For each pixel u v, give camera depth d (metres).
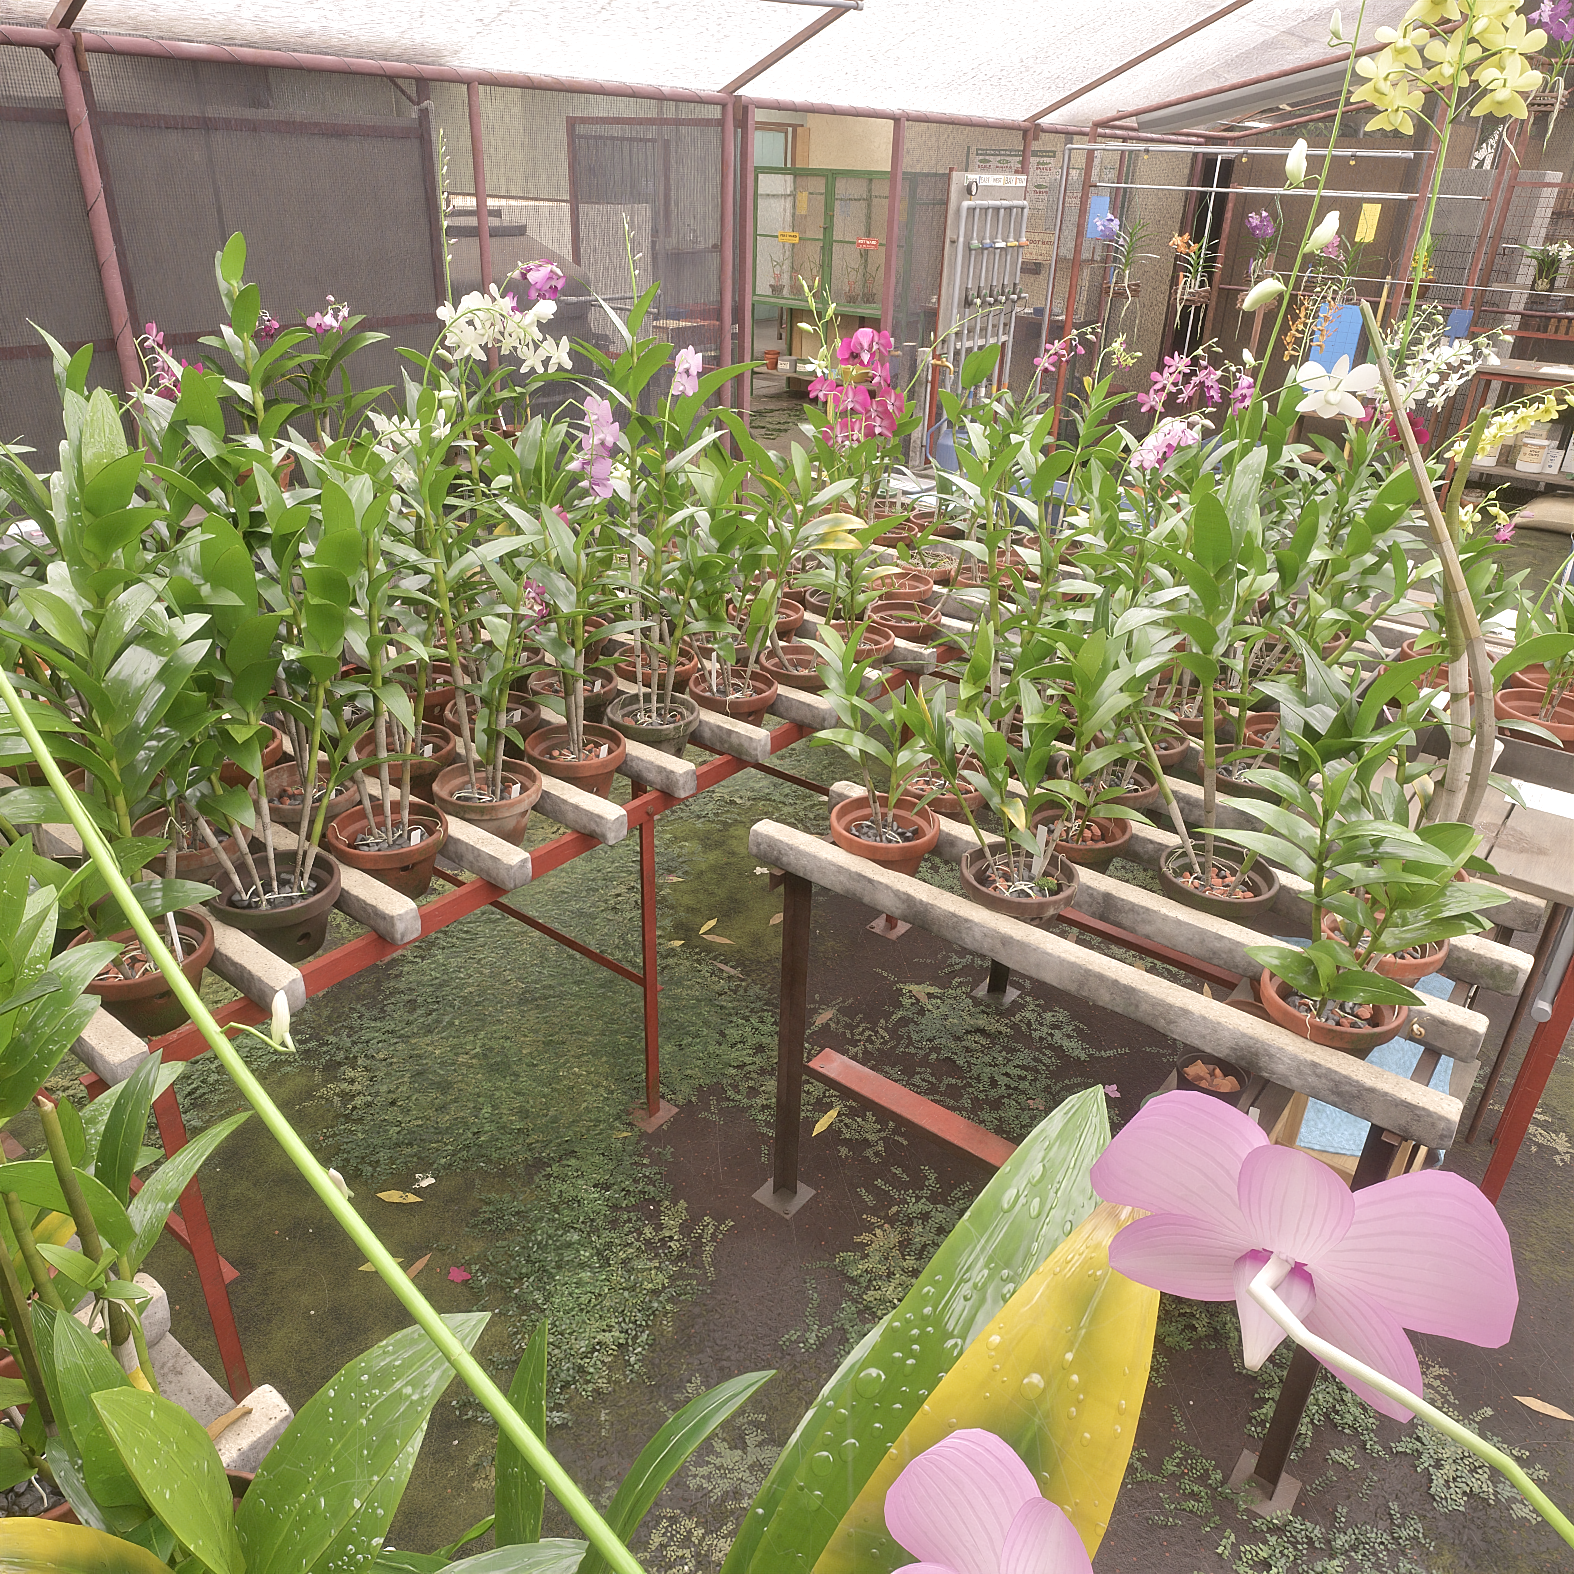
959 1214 2.294
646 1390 1.946
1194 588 1.676
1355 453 2.346
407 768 1.845
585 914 3.138
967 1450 0.224
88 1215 0.640
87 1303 1.190
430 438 2.137
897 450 3.286
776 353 9.997
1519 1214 2.340
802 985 2.098
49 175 2.989
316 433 3.483
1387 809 1.490
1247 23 5.881
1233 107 5.943
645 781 2.199
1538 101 5.090
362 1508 0.486
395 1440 0.446
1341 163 7.517
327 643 1.624
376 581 1.627
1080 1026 2.802
